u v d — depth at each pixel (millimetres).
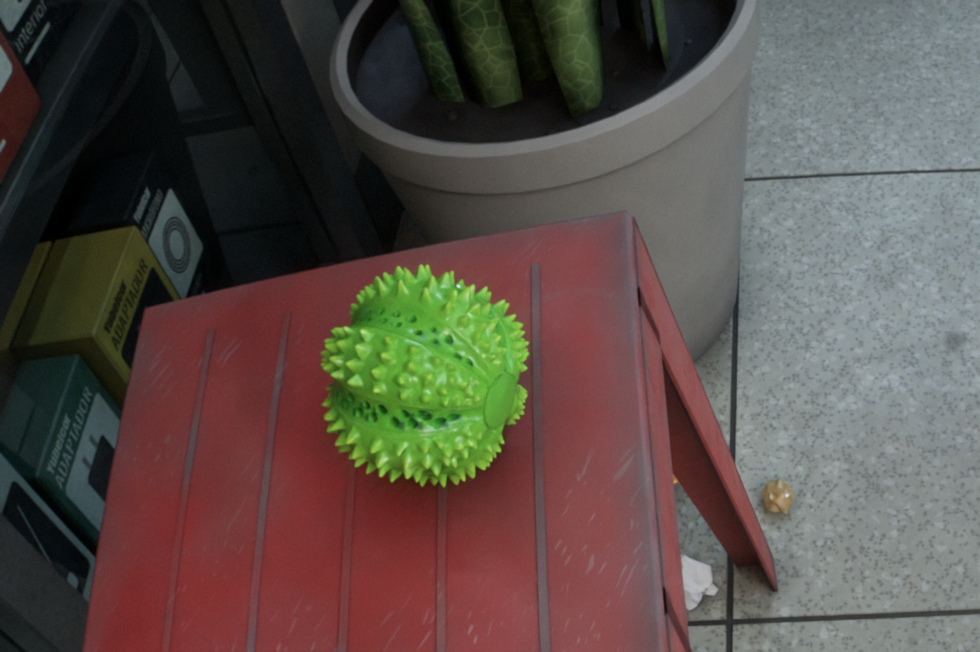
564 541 541
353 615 529
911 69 1352
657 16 881
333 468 568
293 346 608
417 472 516
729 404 1133
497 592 530
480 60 879
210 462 575
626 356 589
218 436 583
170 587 541
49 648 652
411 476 555
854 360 1149
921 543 1051
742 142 997
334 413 514
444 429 505
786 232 1234
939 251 1211
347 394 504
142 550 553
